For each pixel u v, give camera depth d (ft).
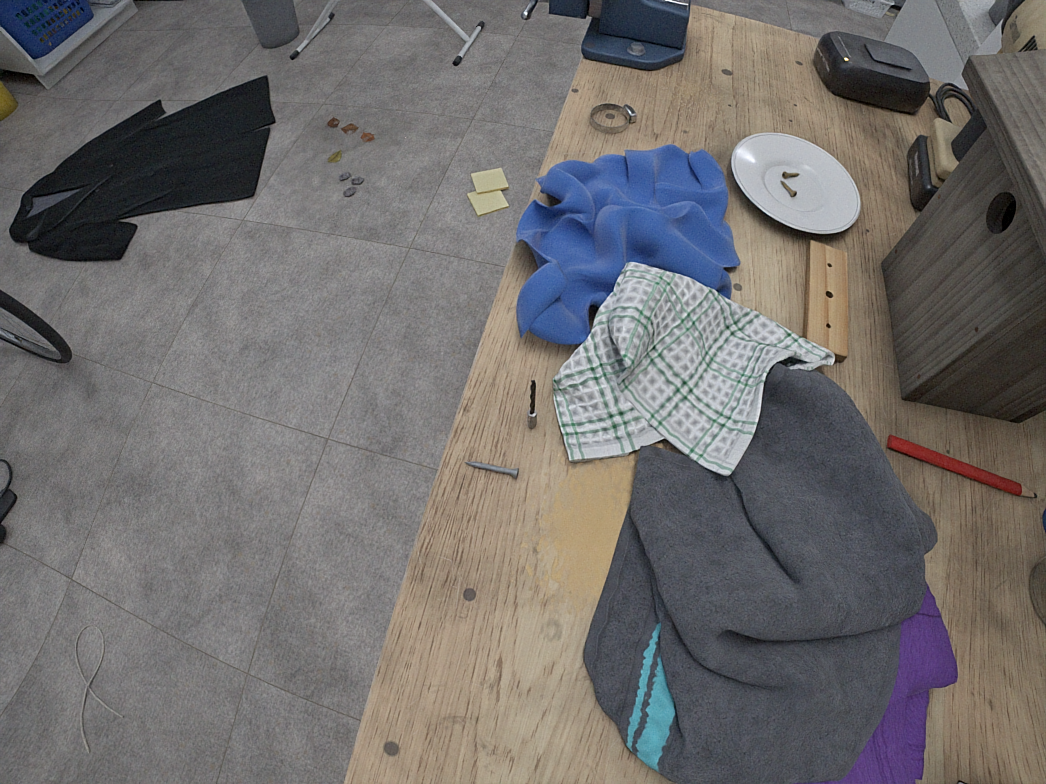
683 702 1.003
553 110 6.205
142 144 6.108
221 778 3.216
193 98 6.584
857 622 0.997
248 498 4.203
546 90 6.383
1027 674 1.056
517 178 5.692
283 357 4.763
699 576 1.074
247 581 3.912
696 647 1.019
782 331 1.412
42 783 3.142
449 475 1.304
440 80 6.485
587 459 1.312
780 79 2.026
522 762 1.025
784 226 1.653
